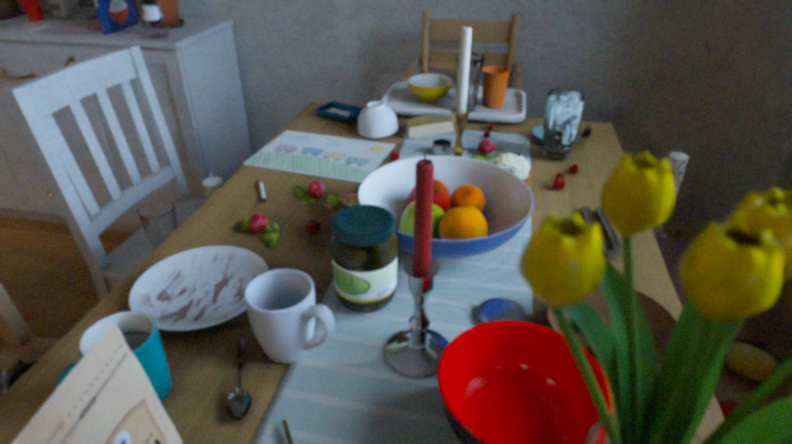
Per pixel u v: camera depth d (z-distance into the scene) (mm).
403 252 876
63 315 1842
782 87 1447
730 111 1759
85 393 418
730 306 216
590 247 223
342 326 724
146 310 737
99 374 435
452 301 770
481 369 628
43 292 1949
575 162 1175
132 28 1914
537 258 232
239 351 682
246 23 2068
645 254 872
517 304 746
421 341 660
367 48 2018
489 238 745
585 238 224
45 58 1874
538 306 762
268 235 913
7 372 987
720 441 327
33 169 2174
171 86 1825
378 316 742
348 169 1144
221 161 2112
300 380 643
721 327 272
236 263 835
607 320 728
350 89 2121
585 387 577
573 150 1231
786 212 225
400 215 925
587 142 1271
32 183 2218
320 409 607
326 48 2052
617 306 343
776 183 1368
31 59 1889
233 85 2137
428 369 652
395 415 601
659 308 702
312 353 681
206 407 611
